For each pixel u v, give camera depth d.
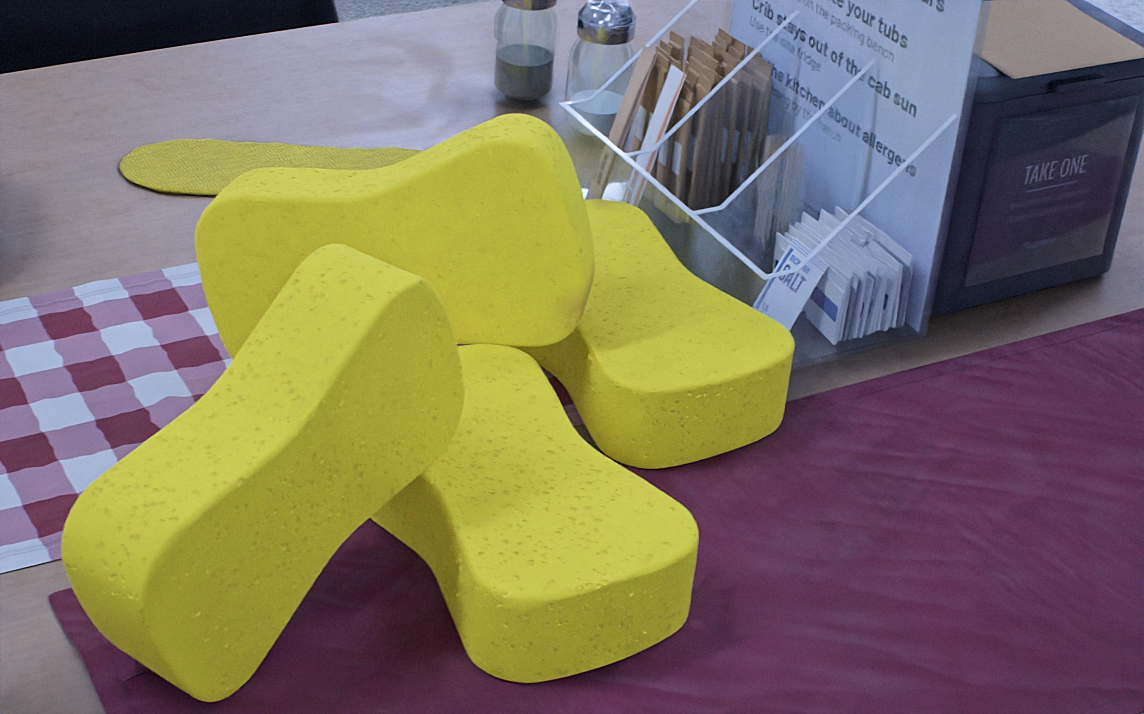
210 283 0.900
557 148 0.879
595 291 0.944
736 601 0.821
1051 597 0.837
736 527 0.866
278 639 0.778
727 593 0.825
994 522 0.882
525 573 0.753
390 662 0.771
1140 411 0.973
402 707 0.749
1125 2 1.475
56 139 1.149
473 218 0.871
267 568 0.733
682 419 0.886
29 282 1.005
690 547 0.776
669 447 0.892
